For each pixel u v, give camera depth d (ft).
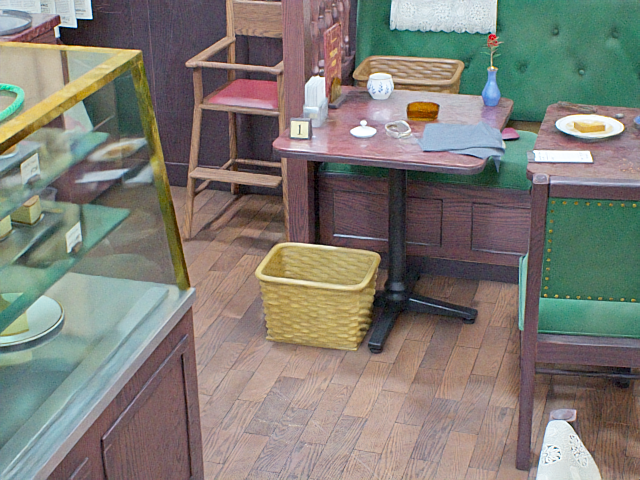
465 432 10.541
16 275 8.924
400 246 12.153
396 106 12.106
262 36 14.263
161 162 8.289
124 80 15.448
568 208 8.951
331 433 10.569
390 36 13.755
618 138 11.144
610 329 9.751
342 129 11.512
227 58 14.466
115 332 8.025
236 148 15.102
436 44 13.612
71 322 8.245
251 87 14.047
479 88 13.610
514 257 12.872
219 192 15.640
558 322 9.810
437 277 13.291
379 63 13.601
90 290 8.678
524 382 9.825
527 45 13.315
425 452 10.278
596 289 9.375
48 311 8.314
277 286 11.716
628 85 13.138
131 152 15.859
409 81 12.755
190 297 8.601
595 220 8.978
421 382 11.306
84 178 14.861
